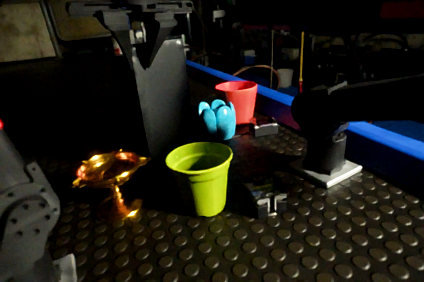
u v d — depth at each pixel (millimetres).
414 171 405
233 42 5507
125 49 373
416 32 298
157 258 328
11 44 3035
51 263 278
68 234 381
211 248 335
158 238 359
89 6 336
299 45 4766
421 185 391
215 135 620
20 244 230
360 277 281
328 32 363
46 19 3051
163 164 502
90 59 2752
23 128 848
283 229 354
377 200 389
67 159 610
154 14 374
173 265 316
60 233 384
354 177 447
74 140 714
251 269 302
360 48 3630
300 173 469
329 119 402
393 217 355
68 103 1099
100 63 2332
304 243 329
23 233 231
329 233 340
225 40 5833
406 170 415
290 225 359
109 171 412
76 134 755
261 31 5222
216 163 420
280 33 4614
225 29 490
